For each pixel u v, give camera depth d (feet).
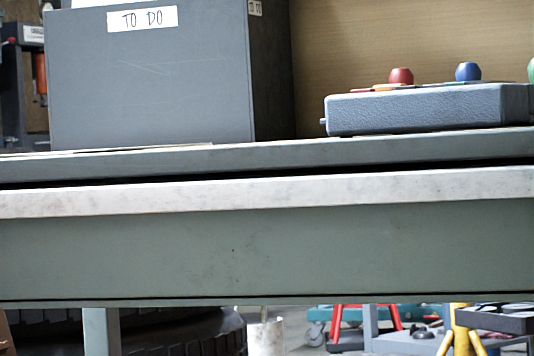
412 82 4.932
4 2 22.790
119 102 5.124
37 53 21.778
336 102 4.123
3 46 20.911
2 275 4.060
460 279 3.589
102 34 5.136
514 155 3.478
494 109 3.910
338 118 4.122
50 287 4.006
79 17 5.165
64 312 7.418
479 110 3.930
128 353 7.582
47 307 4.028
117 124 5.131
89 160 3.889
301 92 5.346
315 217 3.718
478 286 3.573
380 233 3.657
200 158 3.772
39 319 7.404
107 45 5.131
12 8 23.015
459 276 3.589
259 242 3.777
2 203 3.920
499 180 3.430
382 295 3.679
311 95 5.332
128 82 5.108
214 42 4.983
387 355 14.981
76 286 3.977
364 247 3.674
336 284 3.706
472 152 3.513
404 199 3.515
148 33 5.071
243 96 4.954
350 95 4.108
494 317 9.564
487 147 3.499
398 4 5.198
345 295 3.725
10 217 3.914
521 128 3.576
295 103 5.356
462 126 3.959
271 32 5.154
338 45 5.286
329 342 18.836
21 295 4.041
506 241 3.543
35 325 7.440
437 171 3.486
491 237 3.556
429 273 3.617
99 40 5.141
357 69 5.264
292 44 5.350
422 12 5.168
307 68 5.333
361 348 18.020
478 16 5.096
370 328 16.300
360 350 18.027
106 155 3.871
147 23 5.069
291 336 21.889
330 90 5.305
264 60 5.072
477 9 5.096
